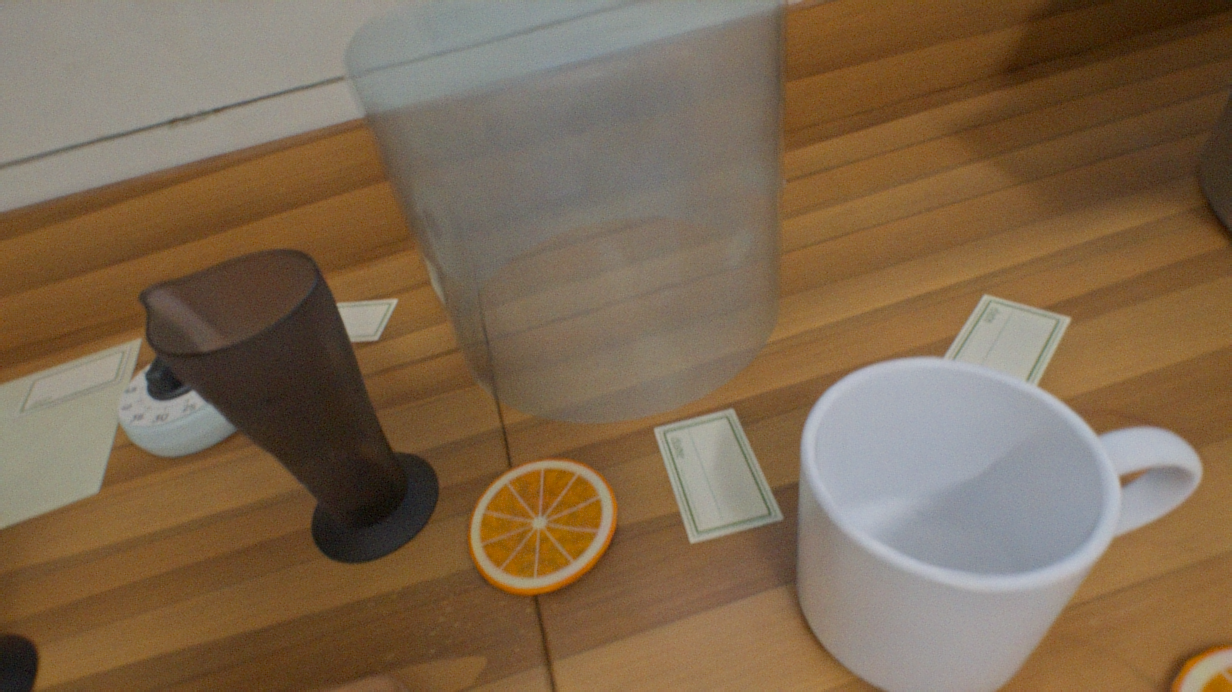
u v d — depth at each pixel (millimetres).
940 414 222
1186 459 183
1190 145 419
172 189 432
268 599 288
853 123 513
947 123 489
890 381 215
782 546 266
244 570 301
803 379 329
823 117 516
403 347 402
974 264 371
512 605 267
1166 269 343
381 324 422
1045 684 216
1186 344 306
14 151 411
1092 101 478
